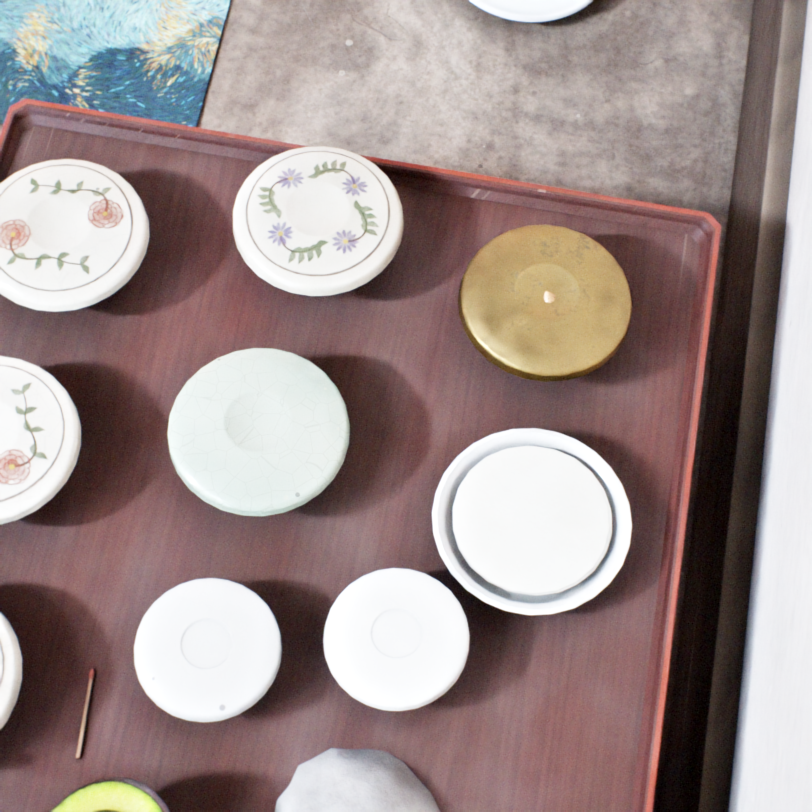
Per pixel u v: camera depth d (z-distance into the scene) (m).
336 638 0.935
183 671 0.922
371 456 1.019
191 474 0.967
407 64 1.435
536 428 1.030
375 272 1.032
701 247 1.087
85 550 0.988
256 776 0.934
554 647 0.971
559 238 1.037
